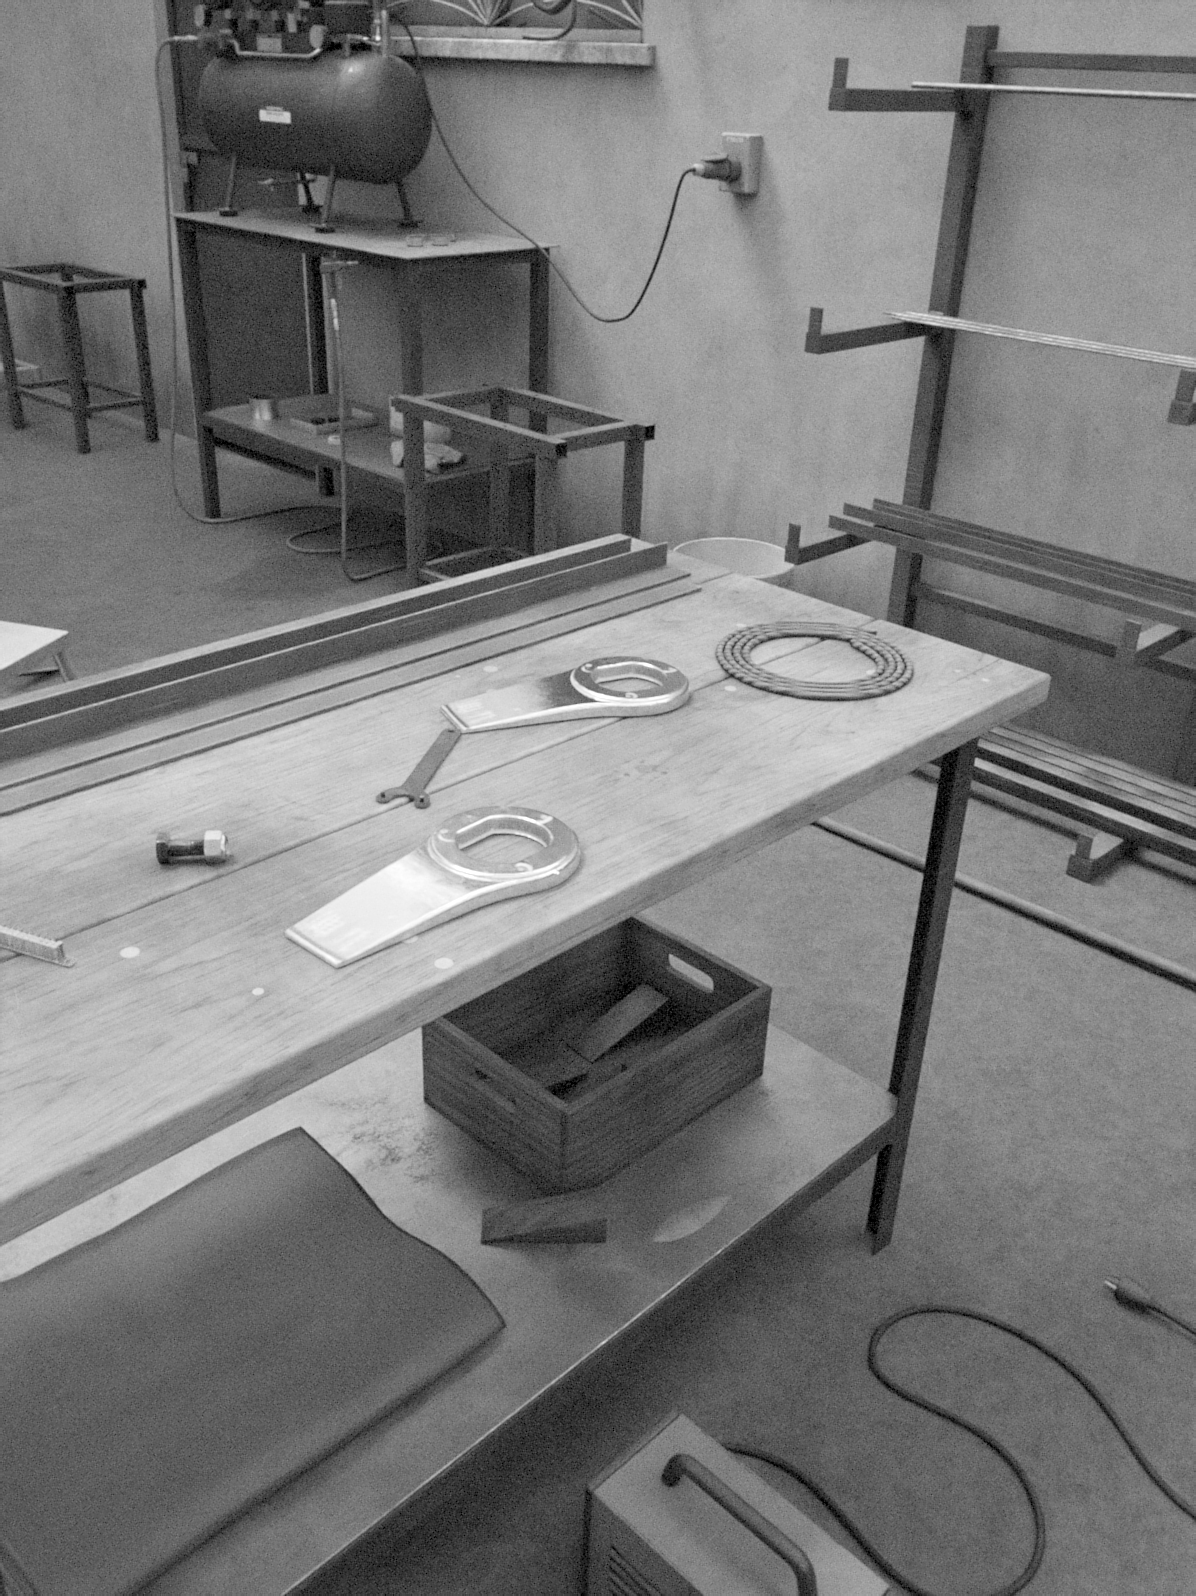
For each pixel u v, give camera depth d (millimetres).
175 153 5215
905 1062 1748
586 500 4196
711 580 1778
